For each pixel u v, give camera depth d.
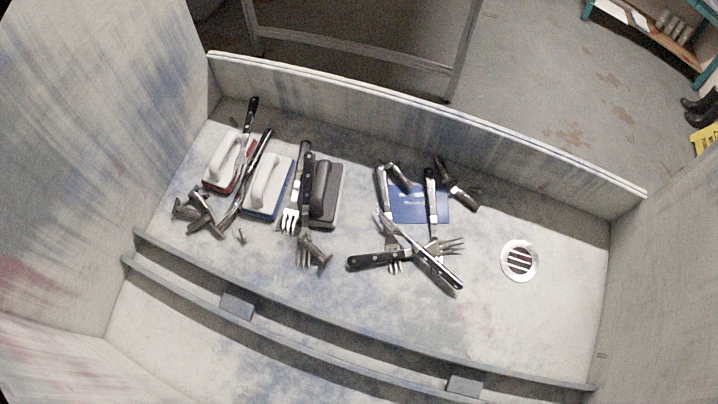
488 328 0.590
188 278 0.612
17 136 0.281
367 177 0.697
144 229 0.637
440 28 2.002
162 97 0.571
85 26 0.331
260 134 0.732
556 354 0.567
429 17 2.043
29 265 0.344
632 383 0.400
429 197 0.668
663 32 2.015
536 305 0.604
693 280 0.345
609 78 1.940
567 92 1.849
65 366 0.313
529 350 0.572
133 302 0.586
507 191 0.693
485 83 1.833
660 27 1.998
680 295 0.367
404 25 2.000
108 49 0.396
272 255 0.635
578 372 0.550
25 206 0.323
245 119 0.707
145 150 0.575
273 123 0.743
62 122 0.360
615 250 0.618
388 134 0.707
